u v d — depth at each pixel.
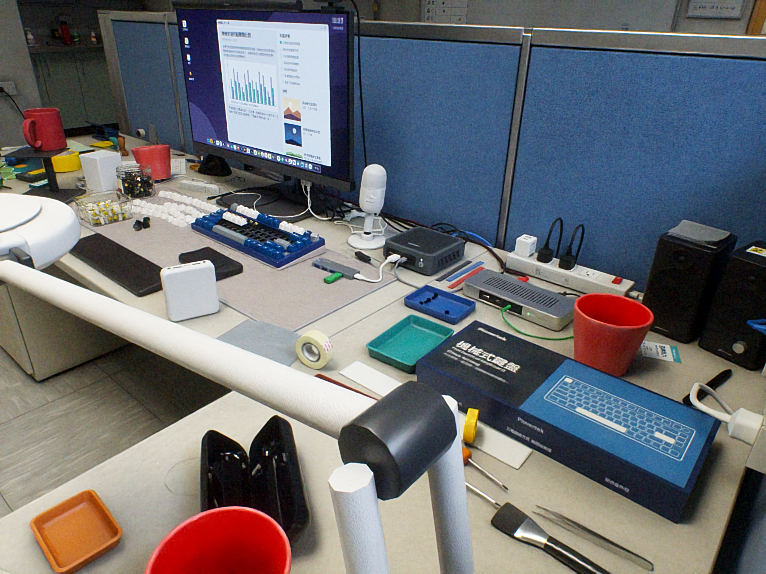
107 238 1.189
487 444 0.670
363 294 1.016
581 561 0.514
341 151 1.200
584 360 0.807
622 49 0.968
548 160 1.125
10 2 3.225
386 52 1.301
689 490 0.555
